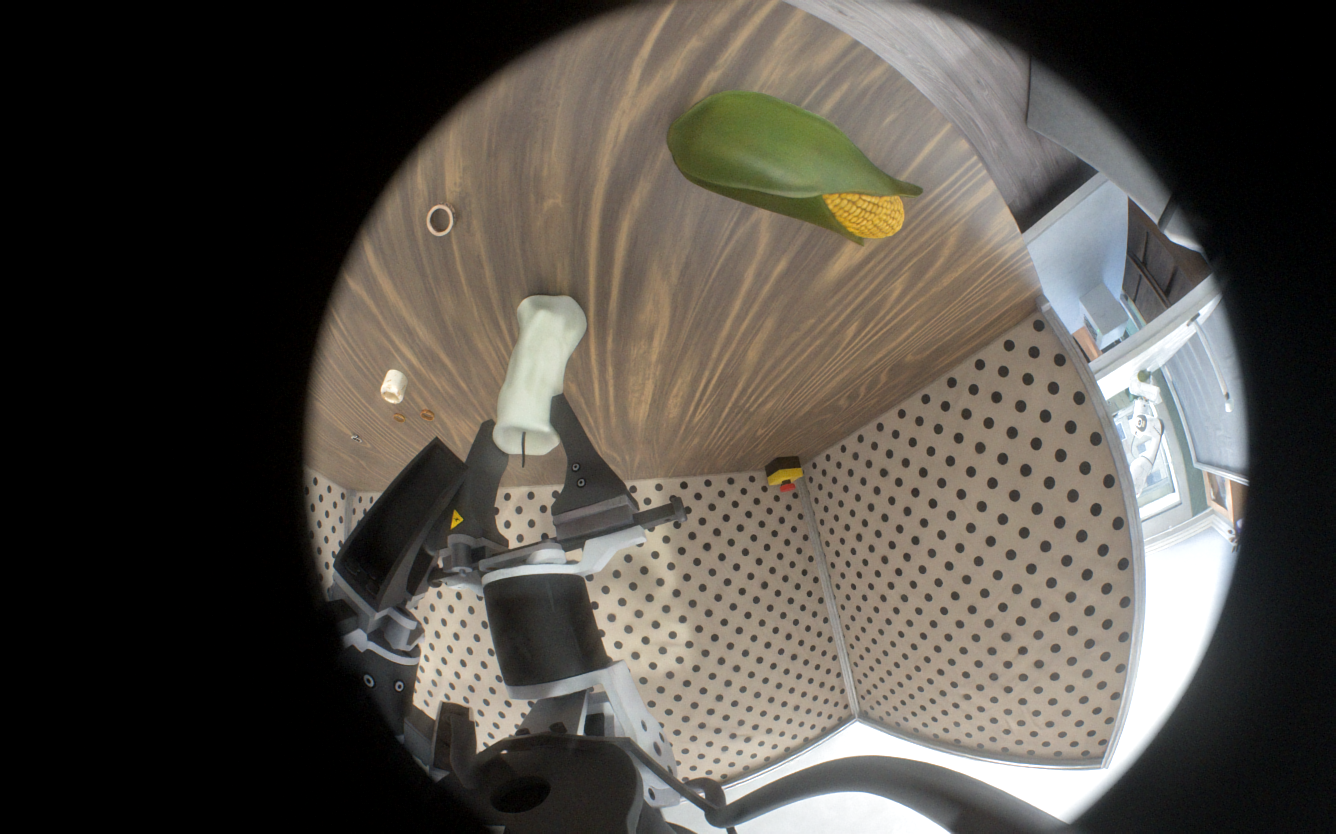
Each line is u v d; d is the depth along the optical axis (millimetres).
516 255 101
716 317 226
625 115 55
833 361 337
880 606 563
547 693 55
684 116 53
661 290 182
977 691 320
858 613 622
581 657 76
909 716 440
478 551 83
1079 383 228
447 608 250
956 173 106
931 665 425
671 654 480
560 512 105
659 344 238
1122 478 169
